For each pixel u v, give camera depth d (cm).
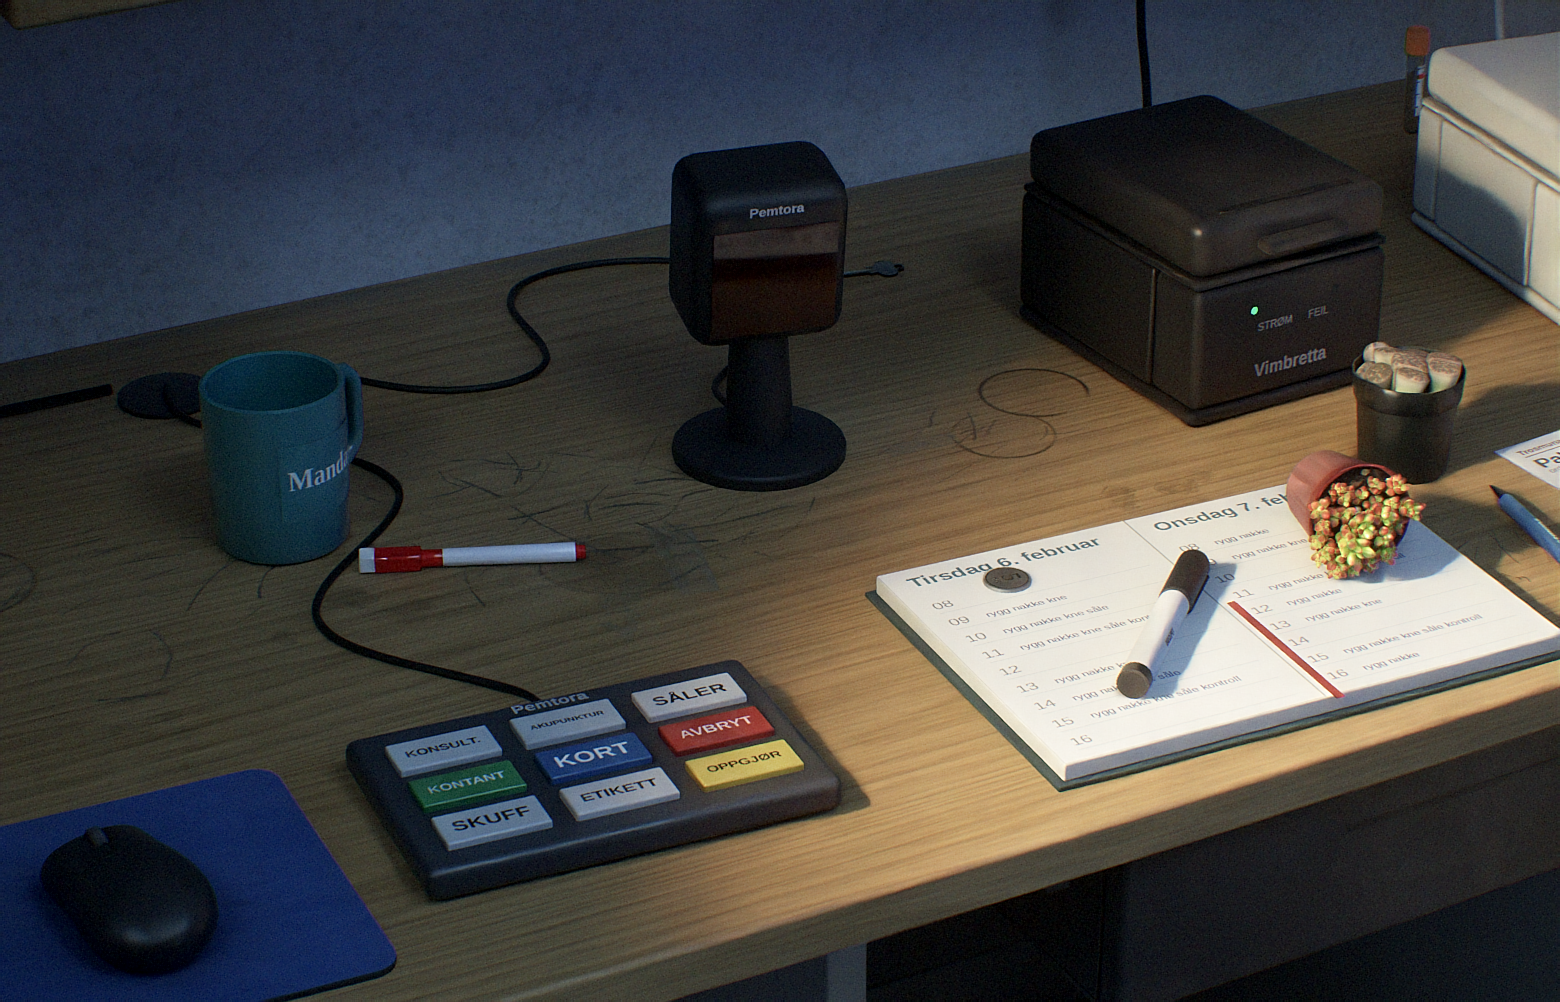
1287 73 254.4
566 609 188.1
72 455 204.4
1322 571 188.8
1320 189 205.9
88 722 177.5
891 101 239.2
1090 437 206.1
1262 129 214.6
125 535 195.5
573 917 162.2
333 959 158.4
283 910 161.9
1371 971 243.6
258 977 157.0
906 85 239.3
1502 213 223.1
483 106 224.8
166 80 213.7
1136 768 173.1
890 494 199.8
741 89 233.3
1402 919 183.8
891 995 272.1
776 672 182.1
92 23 209.8
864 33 236.0
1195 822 172.0
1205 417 206.7
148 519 197.2
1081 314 214.0
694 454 202.2
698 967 160.7
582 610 188.0
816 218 195.1
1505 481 201.0
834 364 215.1
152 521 197.0
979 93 242.4
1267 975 256.6
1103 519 197.0
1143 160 210.0
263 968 157.7
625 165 231.5
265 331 219.6
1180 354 205.7
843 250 197.5
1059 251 214.4
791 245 195.4
